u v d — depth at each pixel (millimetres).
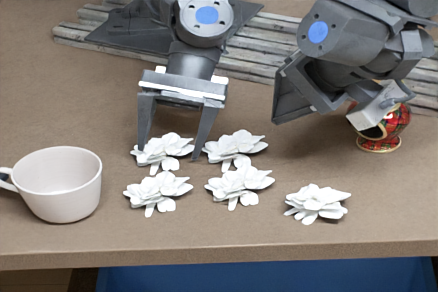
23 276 1907
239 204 1330
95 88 1570
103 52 1651
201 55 1353
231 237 1281
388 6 1141
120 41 1608
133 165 1411
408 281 1823
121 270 1827
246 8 1664
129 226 1310
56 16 1755
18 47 1682
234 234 1285
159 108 1515
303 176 1367
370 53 1126
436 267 1974
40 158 1337
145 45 1594
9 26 1739
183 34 1318
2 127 1504
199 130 1362
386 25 1115
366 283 1832
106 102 1537
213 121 1351
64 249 1284
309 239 1268
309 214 1296
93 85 1577
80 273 2027
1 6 1796
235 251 1275
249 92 1533
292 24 1625
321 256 1279
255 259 1284
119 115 1508
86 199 1289
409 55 1145
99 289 1760
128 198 1355
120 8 1673
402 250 1269
